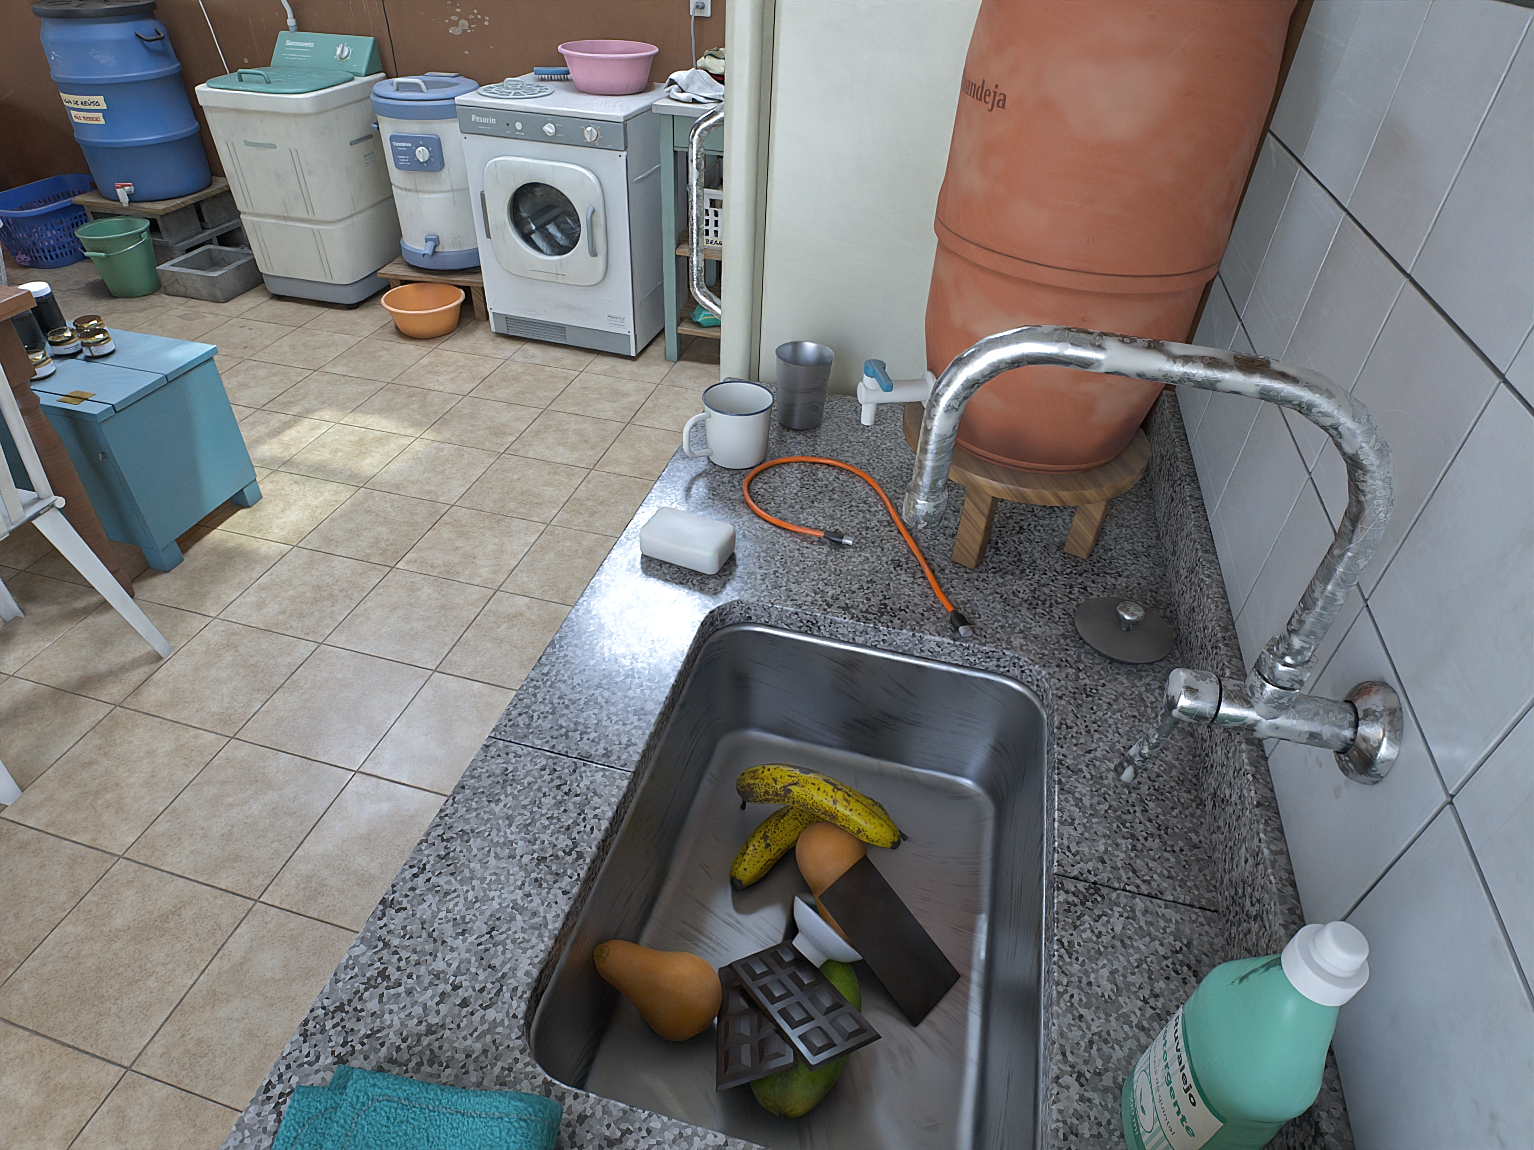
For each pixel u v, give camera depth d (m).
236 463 2.334
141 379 2.031
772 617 0.872
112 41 3.193
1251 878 0.579
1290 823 0.570
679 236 3.090
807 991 0.694
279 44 3.319
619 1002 0.729
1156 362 0.390
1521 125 0.454
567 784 0.683
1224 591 0.781
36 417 1.785
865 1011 0.736
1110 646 0.811
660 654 0.800
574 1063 0.654
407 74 3.400
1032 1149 0.531
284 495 2.474
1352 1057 0.447
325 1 3.304
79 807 1.641
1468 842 0.397
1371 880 0.465
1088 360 0.398
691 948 0.773
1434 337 0.506
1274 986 0.384
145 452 2.050
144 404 2.022
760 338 1.267
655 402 2.994
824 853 0.786
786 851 0.838
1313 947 0.367
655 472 2.651
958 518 0.992
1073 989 0.572
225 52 3.527
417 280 3.386
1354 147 0.670
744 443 1.025
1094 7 0.596
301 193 3.185
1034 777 0.780
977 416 0.818
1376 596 0.518
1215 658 0.730
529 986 0.558
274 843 1.605
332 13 3.325
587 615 0.837
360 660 1.983
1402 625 0.484
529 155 2.864
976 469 0.839
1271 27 0.607
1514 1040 0.340
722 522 0.912
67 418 1.933
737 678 0.919
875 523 0.977
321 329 3.345
